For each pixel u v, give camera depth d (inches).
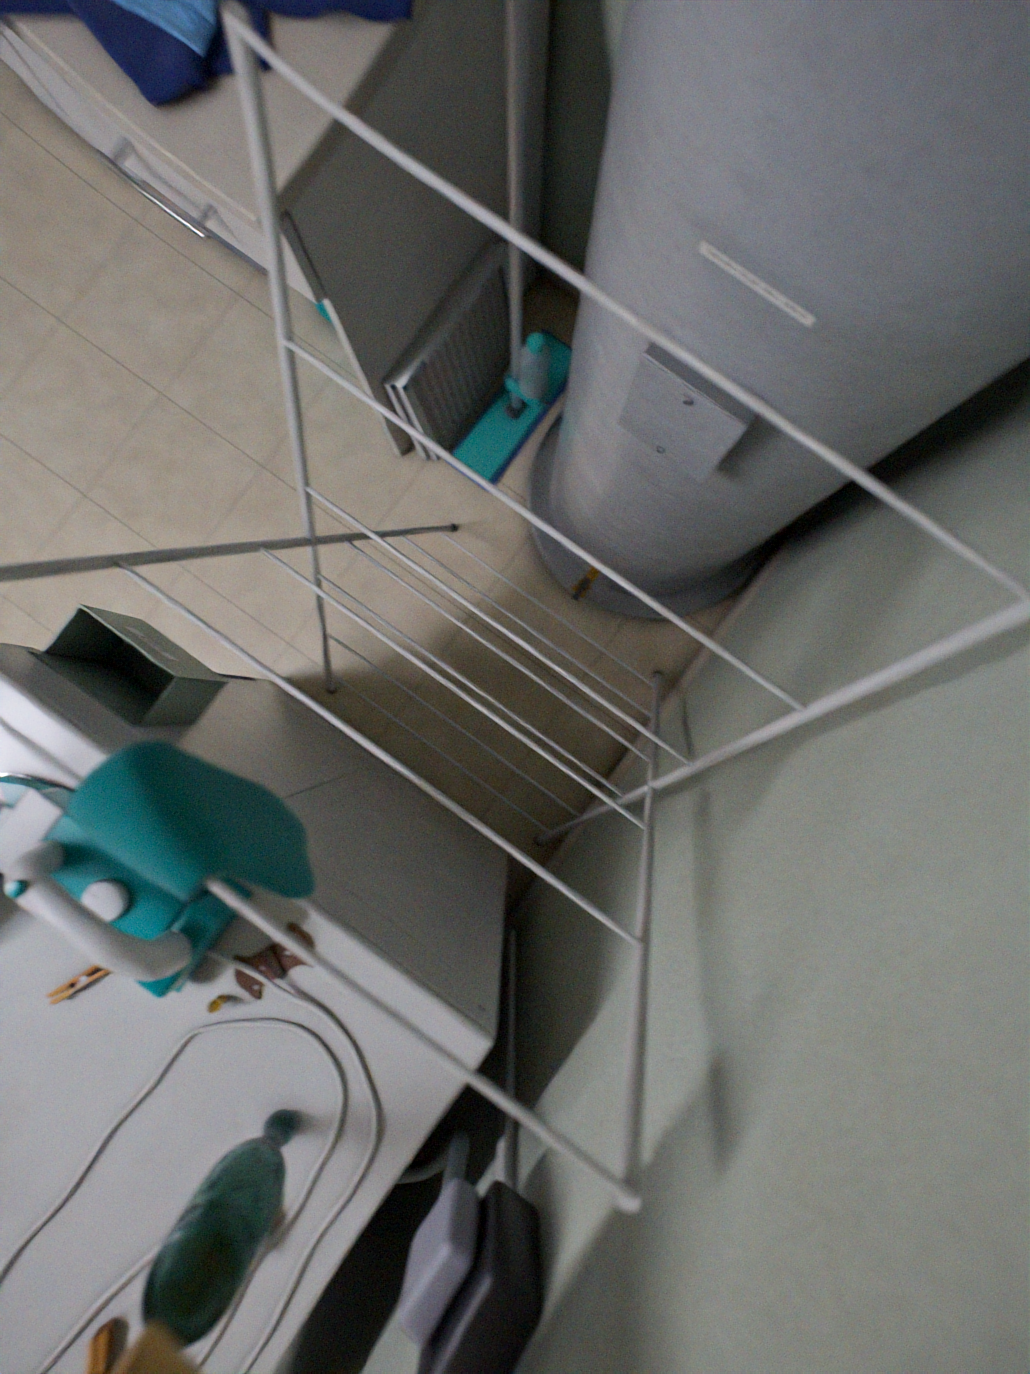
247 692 55.93
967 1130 13.41
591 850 56.27
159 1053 28.66
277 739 48.82
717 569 59.31
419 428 62.59
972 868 17.46
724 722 45.99
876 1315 13.20
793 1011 20.11
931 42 14.24
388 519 68.96
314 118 34.11
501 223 17.82
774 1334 14.65
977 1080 13.79
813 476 33.83
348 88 34.18
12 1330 28.22
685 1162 20.00
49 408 69.55
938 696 24.30
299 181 34.63
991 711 21.00
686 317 25.26
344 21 34.33
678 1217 18.81
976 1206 12.66
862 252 18.52
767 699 41.12
